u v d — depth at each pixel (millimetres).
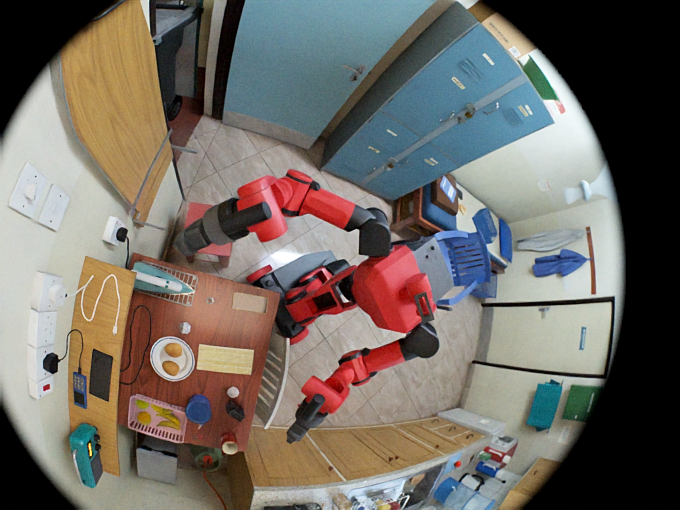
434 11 641
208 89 1493
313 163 2093
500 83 673
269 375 1127
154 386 872
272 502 823
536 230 2054
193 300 978
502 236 2254
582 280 1337
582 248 1369
